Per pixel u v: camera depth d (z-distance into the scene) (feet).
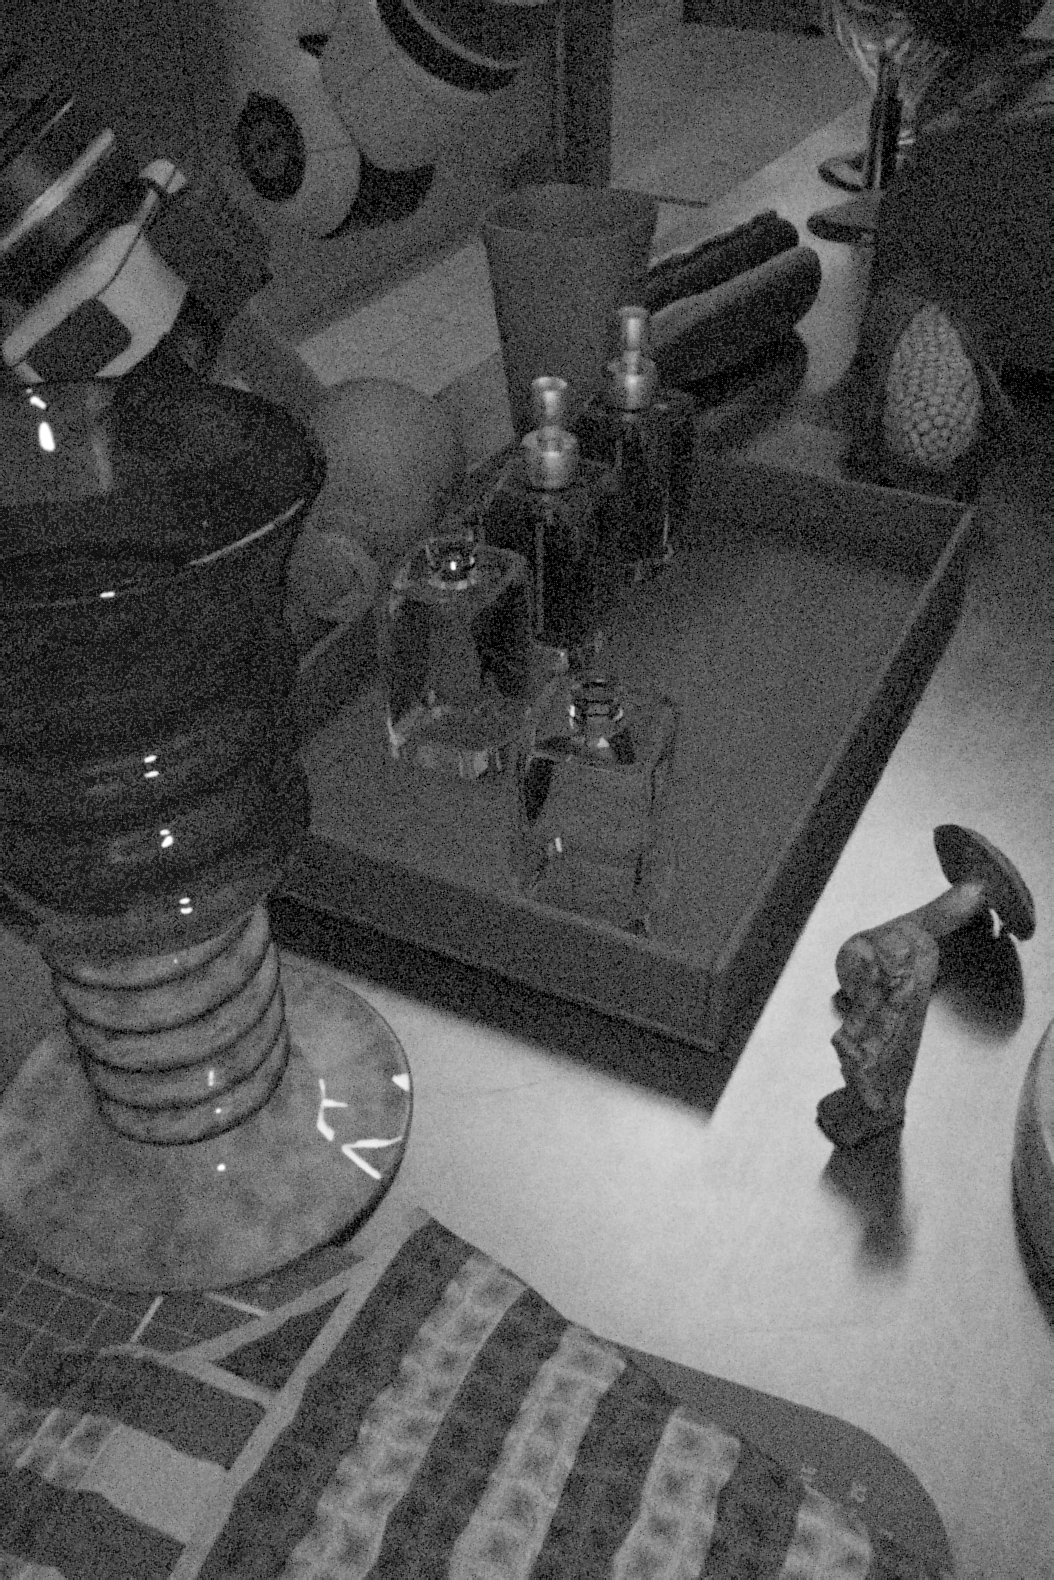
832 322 2.432
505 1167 1.125
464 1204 1.100
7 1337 1.016
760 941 1.245
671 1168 1.121
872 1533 0.849
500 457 2.073
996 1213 1.082
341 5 2.340
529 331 1.927
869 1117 1.132
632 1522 0.844
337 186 2.334
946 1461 0.939
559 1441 0.881
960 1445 0.947
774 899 1.249
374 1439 0.895
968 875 1.267
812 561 1.801
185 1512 0.861
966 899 1.259
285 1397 0.912
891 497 1.759
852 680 1.600
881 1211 1.086
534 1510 0.852
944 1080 1.181
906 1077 1.111
